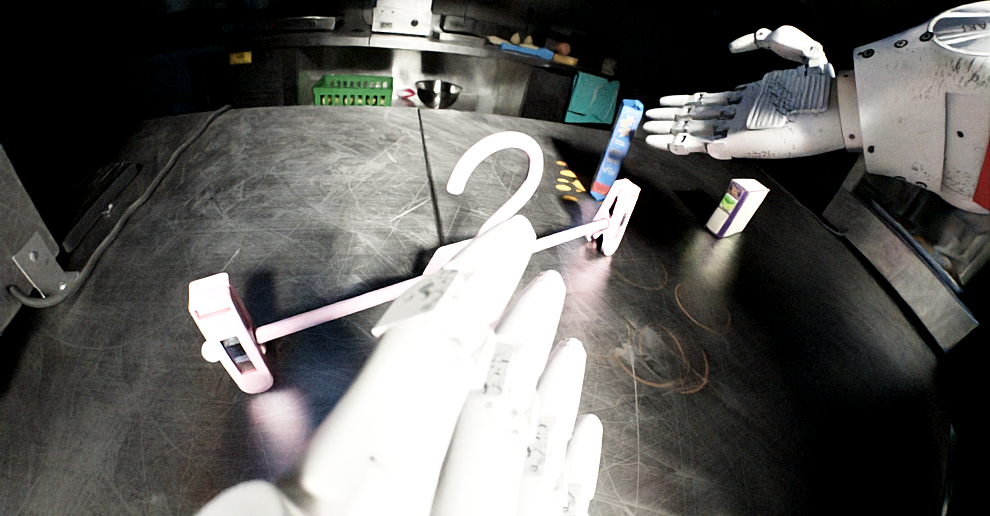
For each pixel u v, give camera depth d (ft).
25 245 0.283
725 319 0.837
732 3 5.990
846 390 0.693
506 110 5.973
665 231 1.136
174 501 0.262
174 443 0.325
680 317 0.805
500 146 0.477
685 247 1.085
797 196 2.312
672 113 0.868
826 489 0.445
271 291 0.601
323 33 3.879
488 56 4.469
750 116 0.590
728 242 1.207
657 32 6.620
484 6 5.559
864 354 0.849
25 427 0.178
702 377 0.666
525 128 1.630
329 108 1.392
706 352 0.727
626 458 0.501
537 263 0.849
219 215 0.720
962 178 0.234
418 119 1.452
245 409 0.417
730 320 0.838
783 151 0.548
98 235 0.531
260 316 0.551
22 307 0.294
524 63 4.672
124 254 0.529
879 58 0.289
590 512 0.422
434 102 5.270
